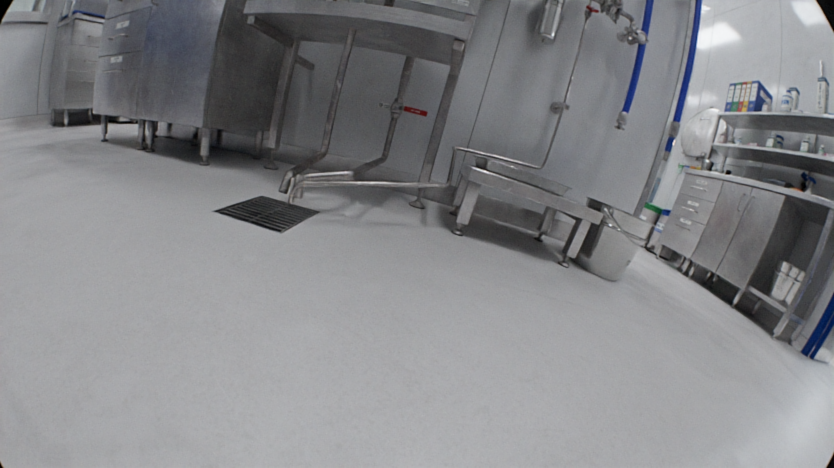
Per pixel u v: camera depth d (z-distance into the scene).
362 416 0.215
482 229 0.990
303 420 0.194
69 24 0.670
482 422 0.236
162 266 0.301
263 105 1.040
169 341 0.207
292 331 0.288
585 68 0.942
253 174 0.892
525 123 1.071
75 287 0.192
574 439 0.226
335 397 0.226
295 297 0.347
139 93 0.714
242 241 0.439
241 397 0.191
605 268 0.817
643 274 1.121
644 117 0.971
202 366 0.201
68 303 0.170
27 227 0.208
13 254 0.154
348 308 0.360
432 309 0.414
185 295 0.273
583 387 0.309
